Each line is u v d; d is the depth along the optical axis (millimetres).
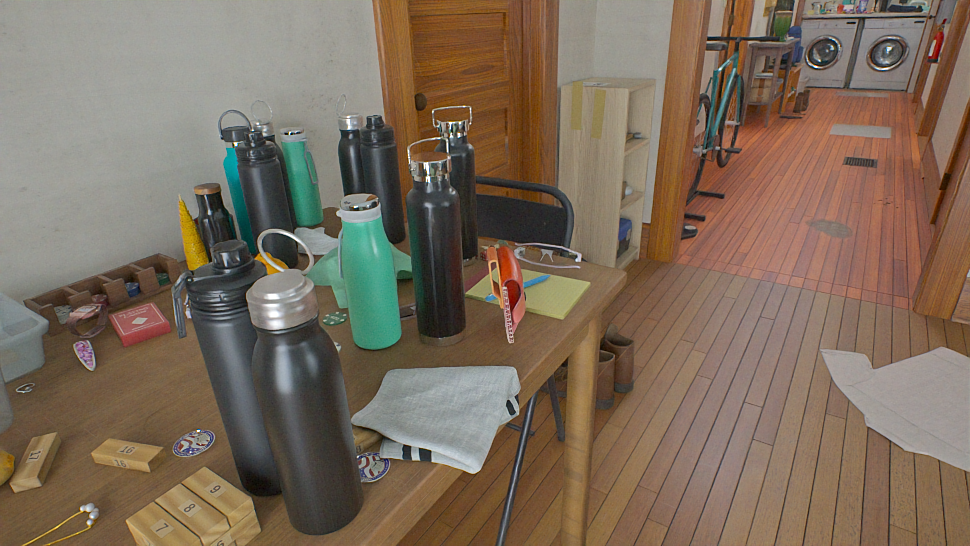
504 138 2312
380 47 1494
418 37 1757
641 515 1428
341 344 826
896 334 2156
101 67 978
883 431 1664
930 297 2248
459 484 1541
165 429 667
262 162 974
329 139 1433
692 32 2359
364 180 1133
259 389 456
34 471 590
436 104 1878
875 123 5769
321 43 1349
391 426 633
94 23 955
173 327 888
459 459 600
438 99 1881
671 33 2405
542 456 1627
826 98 7304
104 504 566
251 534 519
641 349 2116
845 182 3952
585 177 2484
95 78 974
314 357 453
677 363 2027
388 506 552
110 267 1062
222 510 497
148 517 493
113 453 611
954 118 3422
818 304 2386
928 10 7601
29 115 909
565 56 2405
